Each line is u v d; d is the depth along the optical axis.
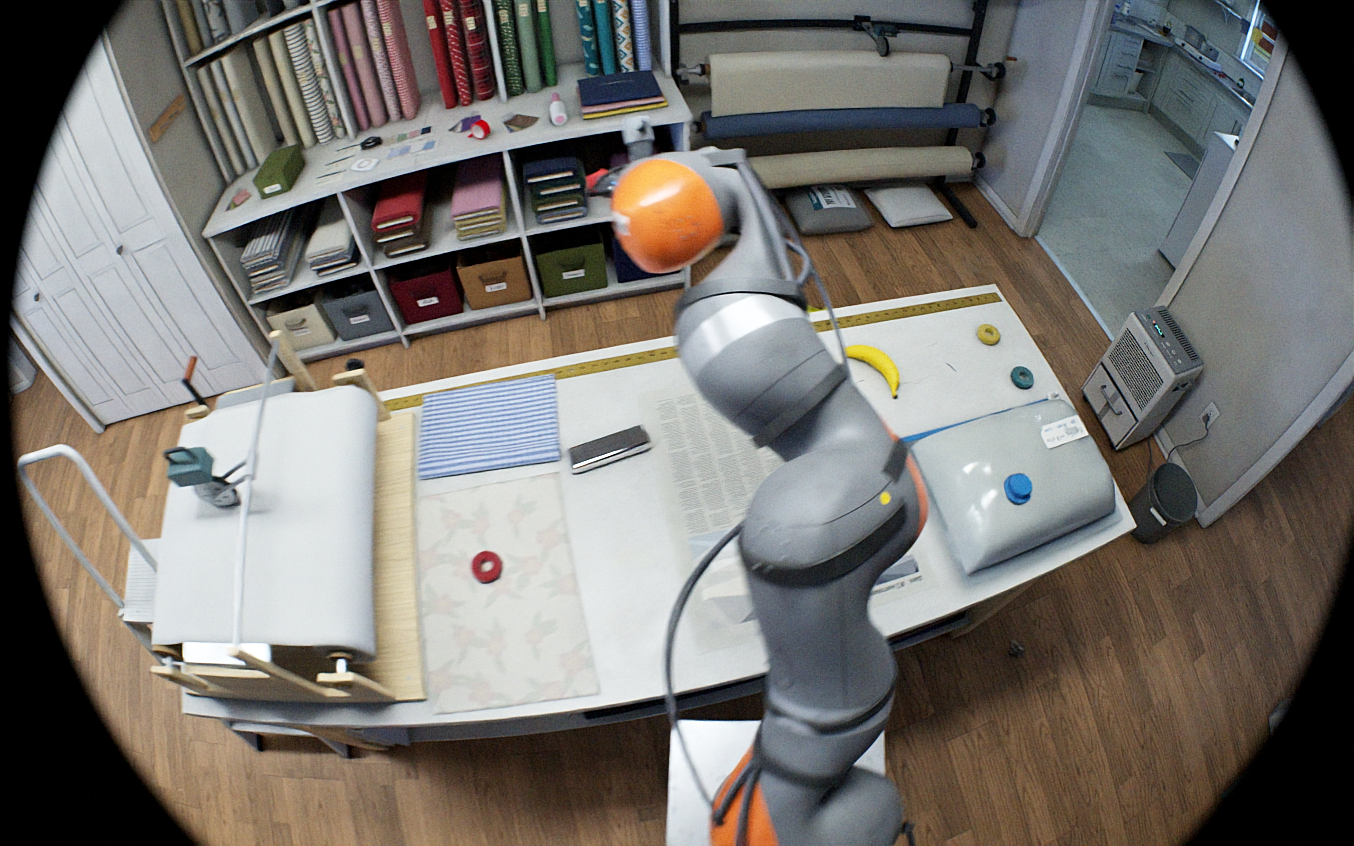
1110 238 3.114
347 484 0.947
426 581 1.033
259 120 1.918
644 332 2.607
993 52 2.676
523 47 2.012
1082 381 2.439
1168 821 1.189
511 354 2.540
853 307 1.450
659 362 1.349
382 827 1.356
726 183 0.680
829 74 2.369
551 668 0.946
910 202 3.009
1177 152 4.058
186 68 1.490
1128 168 3.707
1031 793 1.409
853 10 2.414
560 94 2.154
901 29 2.484
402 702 0.886
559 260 2.449
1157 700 1.522
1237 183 1.507
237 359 2.276
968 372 1.330
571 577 1.051
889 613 1.002
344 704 0.868
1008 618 1.815
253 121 1.863
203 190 1.791
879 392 1.297
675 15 2.242
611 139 2.360
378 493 1.127
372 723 0.853
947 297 1.476
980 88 2.860
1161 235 3.191
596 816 1.463
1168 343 1.841
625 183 0.681
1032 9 2.349
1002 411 1.184
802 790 0.531
